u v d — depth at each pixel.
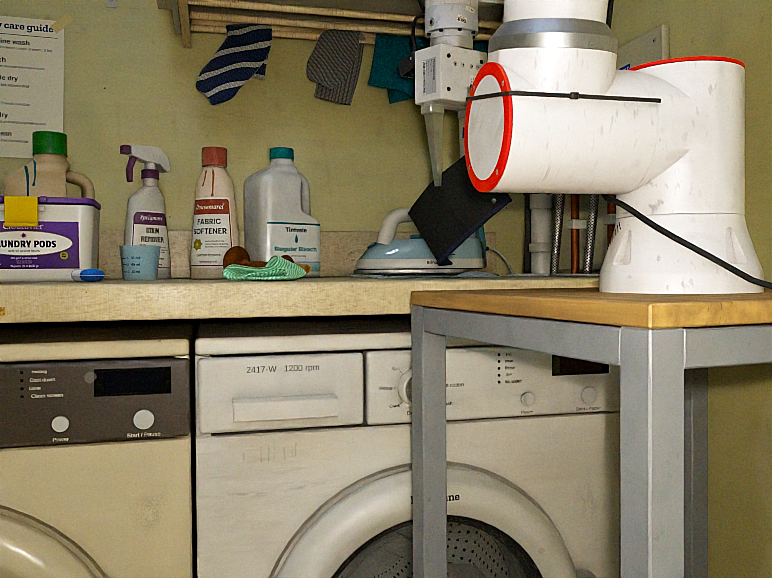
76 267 1.075
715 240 0.638
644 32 1.205
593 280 1.005
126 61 1.461
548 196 1.475
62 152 1.291
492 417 0.997
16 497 0.854
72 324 1.163
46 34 1.422
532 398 1.003
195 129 1.496
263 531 0.925
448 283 0.953
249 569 0.921
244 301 0.890
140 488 0.888
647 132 0.629
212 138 1.504
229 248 1.318
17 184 1.240
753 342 0.491
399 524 0.931
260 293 0.894
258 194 1.363
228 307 0.885
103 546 0.879
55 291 0.837
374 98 1.586
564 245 1.455
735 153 0.653
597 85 0.614
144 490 0.889
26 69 1.414
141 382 0.881
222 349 0.907
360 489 0.938
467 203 1.059
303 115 1.549
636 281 0.656
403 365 0.962
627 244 0.685
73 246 1.072
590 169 0.636
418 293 0.778
